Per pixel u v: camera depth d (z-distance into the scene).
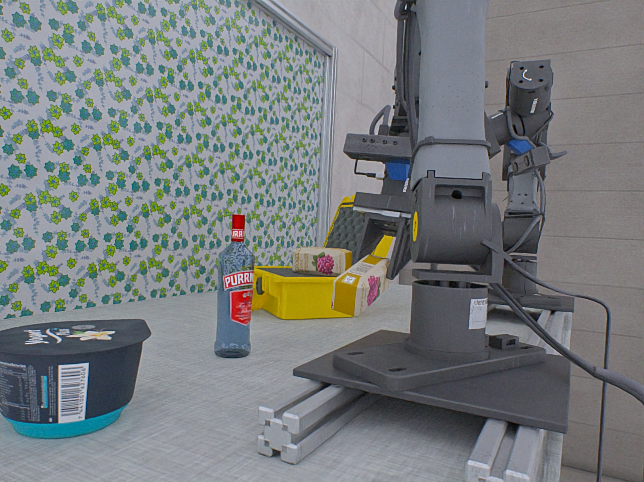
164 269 0.918
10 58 0.653
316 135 1.411
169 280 0.931
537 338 0.551
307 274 0.836
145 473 0.274
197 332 0.637
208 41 0.990
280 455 0.303
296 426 0.290
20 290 0.682
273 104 1.208
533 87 0.735
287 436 0.292
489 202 0.392
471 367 0.367
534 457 0.255
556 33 2.013
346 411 0.352
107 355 0.314
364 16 1.805
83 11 0.743
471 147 0.401
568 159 1.994
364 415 0.376
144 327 0.377
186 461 0.290
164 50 0.889
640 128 1.878
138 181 0.853
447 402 0.313
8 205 0.661
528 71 0.753
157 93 0.880
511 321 0.834
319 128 1.425
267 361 0.515
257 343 0.592
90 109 0.763
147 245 0.879
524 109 0.775
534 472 0.273
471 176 0.396
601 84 1.938
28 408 0.300
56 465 0.278
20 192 0.674
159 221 0.901
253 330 0.665
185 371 0.466
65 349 0.303
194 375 0.455
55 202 0.720
